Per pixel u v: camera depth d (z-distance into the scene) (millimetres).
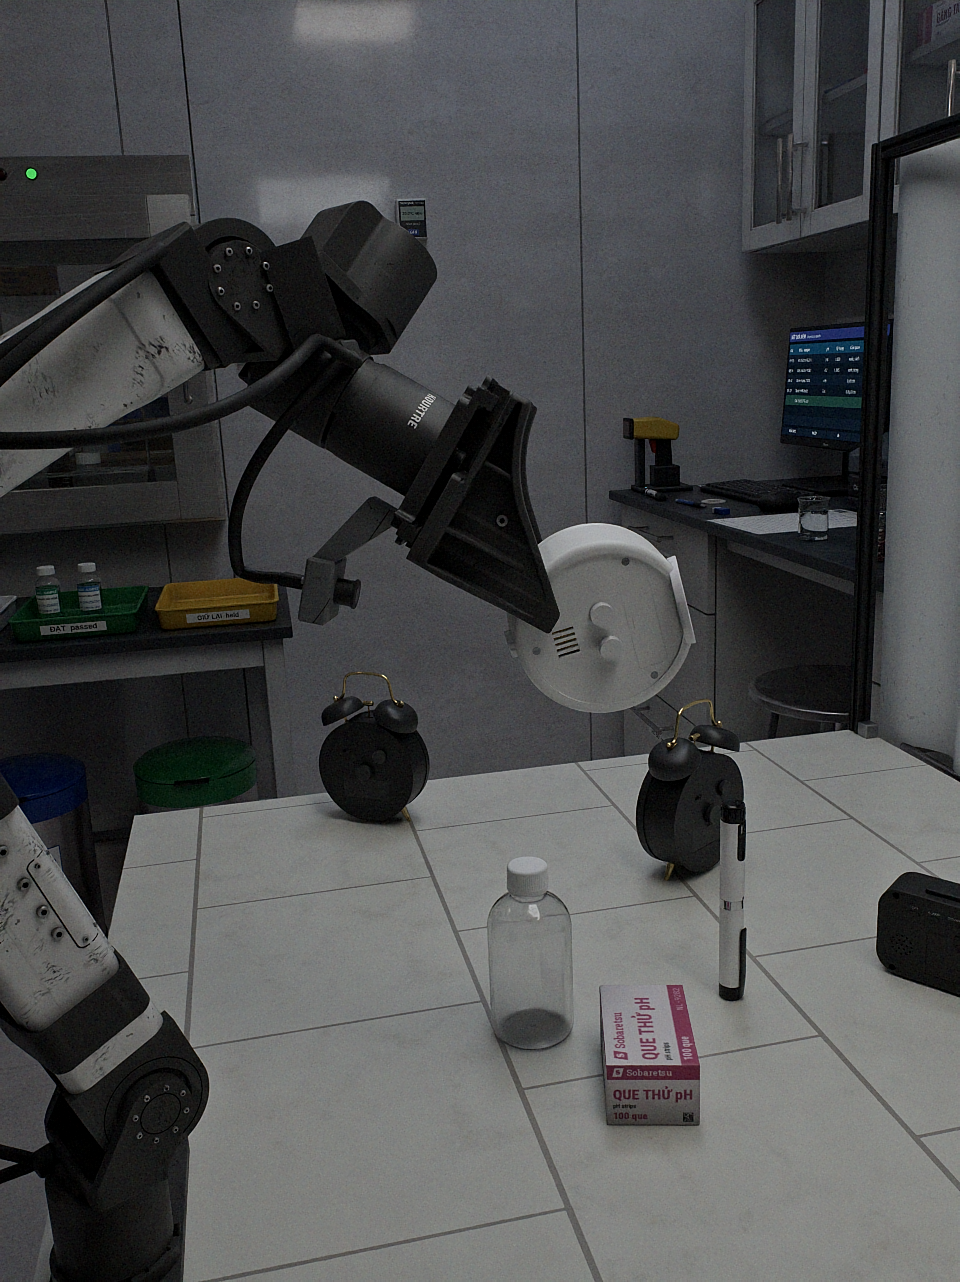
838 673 2090
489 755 2905
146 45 2374
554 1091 753
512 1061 787
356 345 569
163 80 2395
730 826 814
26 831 523
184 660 2147
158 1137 572
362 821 1221
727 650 2287
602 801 1247
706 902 1005
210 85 2415
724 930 837
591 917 987
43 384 493
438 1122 727
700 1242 619
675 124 2628
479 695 2861
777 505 2226
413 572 2753
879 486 1354
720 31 2599
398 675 2806
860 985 862
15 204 2231
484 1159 691
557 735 2930
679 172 2655
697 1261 606
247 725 2760
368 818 1209
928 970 852
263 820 1236
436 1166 687
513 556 576
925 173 1244
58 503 2378
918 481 1313
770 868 1066
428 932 973
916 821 1157
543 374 2703
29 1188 1714
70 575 2594
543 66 2540
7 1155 593
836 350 2446
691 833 1029
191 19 2379
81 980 549
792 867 1066
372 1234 635
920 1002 836
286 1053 808
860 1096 734
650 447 2798
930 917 841
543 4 2510
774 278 2760
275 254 533
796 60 2320
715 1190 657
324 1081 774
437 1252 620
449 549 576
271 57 2426
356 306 586
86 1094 552
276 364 574
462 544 575
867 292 1310
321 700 2782
